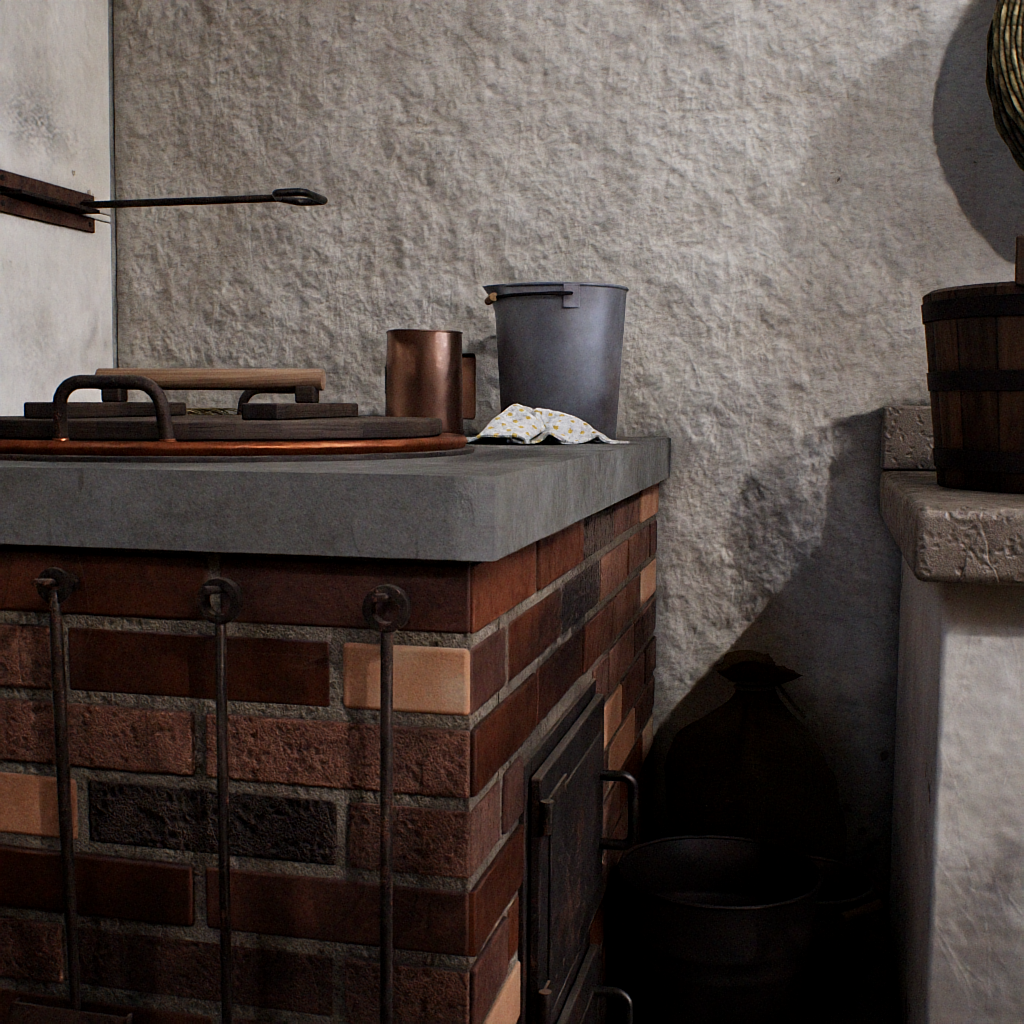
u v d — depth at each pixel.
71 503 1.142
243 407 1.349
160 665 1.156
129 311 2.535
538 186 2.328
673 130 2.265
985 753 1.500
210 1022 1.175
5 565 1.182
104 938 1.193
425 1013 1.119
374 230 2.407
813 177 2.217
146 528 1.127
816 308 2.235
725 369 2.279
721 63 2.236
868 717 2.272
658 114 2.268
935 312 1.706
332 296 2.437
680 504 2.317
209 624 1.143
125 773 1.175
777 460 2.271
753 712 2.141
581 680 1.614
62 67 1.981
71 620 1.175
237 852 1.152
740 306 2.264
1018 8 1.961
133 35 2.485
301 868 1.142
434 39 2.350
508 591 1.204
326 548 1.090
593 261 2.317
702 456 2.301
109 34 2.485
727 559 2.306
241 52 2.437
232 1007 1.133
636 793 1.623
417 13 2.353
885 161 2.188
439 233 2.378
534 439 1.872
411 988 1.120
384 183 2.395
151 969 1.184
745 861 1.932
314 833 1.133
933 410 1.765
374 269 2.413
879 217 2.198
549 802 1.288
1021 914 1.505
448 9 2.340
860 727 2.277
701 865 1.945
